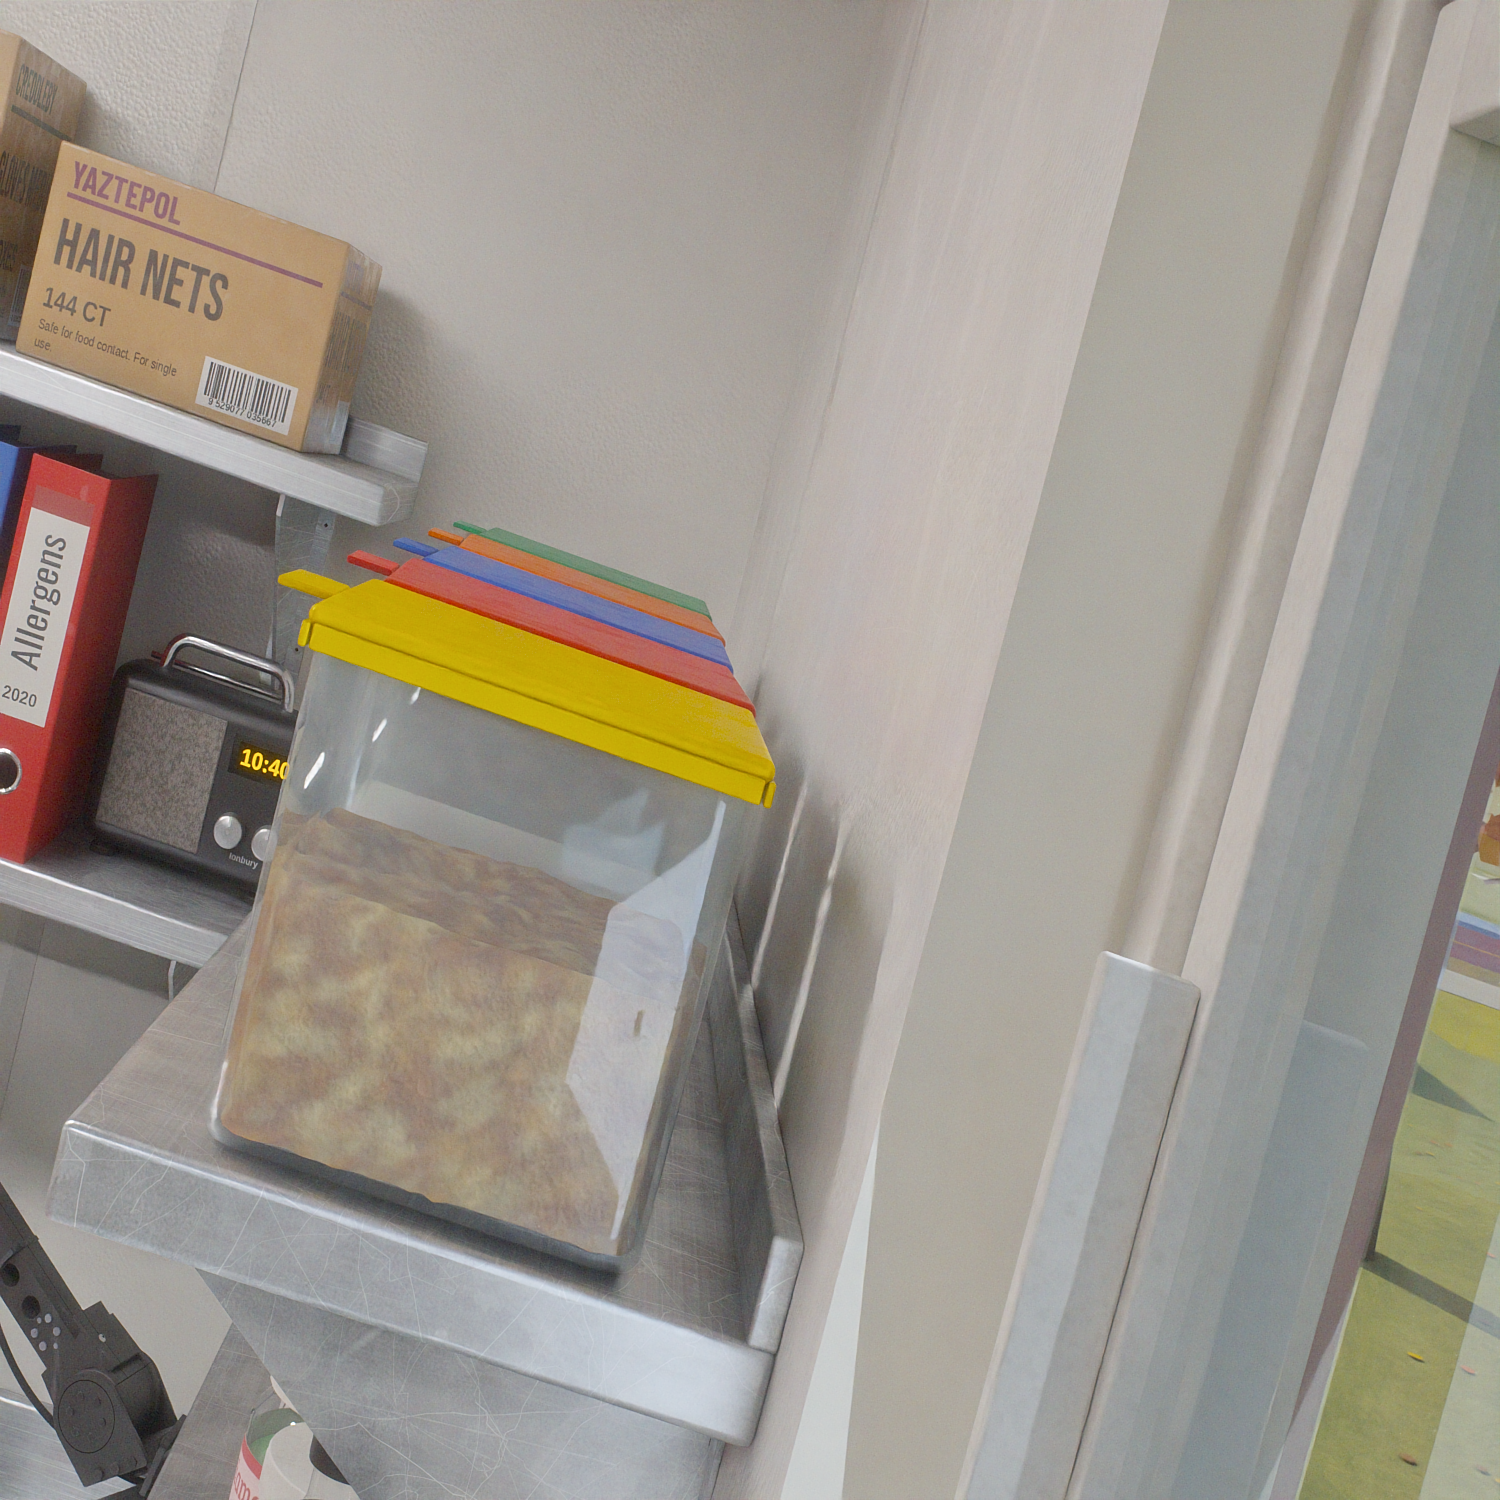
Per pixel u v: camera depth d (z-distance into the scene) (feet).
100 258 6.517
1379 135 2.191
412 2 7.302
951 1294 2.389
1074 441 2.319
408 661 2.616
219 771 6.957
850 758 3.374
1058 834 2.353
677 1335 2.651
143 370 6.545
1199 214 2.305
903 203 4.840
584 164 7.367
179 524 7.412
